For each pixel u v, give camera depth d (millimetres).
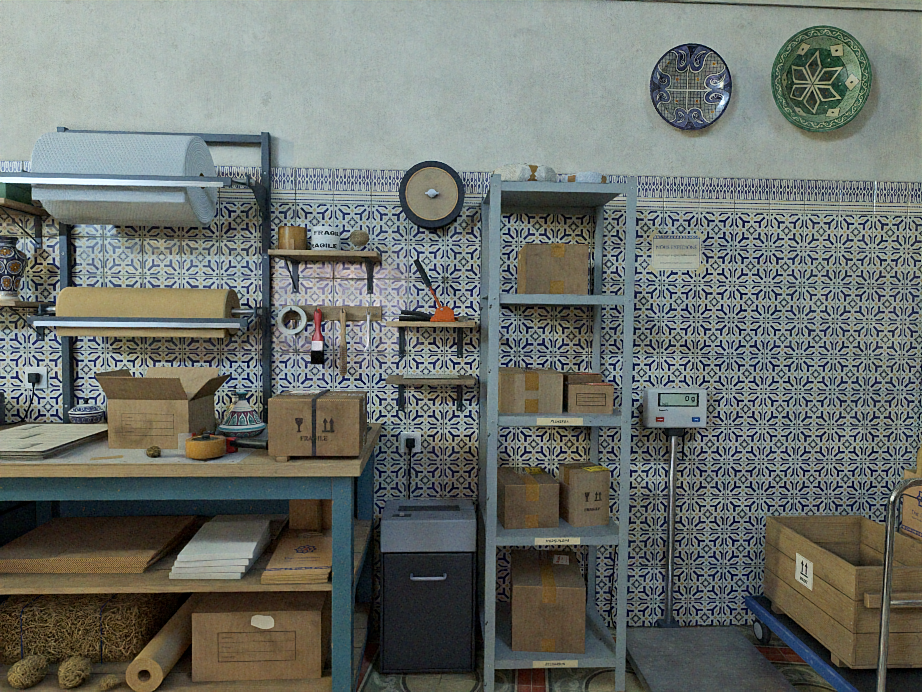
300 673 1907
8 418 2391
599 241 2440
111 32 2348
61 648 1957
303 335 2435
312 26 2386
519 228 2460
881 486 2592
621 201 2475
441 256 2448
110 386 1890
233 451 1883
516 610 2145
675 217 2490
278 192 2402
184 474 1747
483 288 2425
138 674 1827
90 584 1801
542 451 2508
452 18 2412
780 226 2514
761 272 2519
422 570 2176
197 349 2416
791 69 2448
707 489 2552
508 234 2457
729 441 2548
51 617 1966
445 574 2169
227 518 2340
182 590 1798
